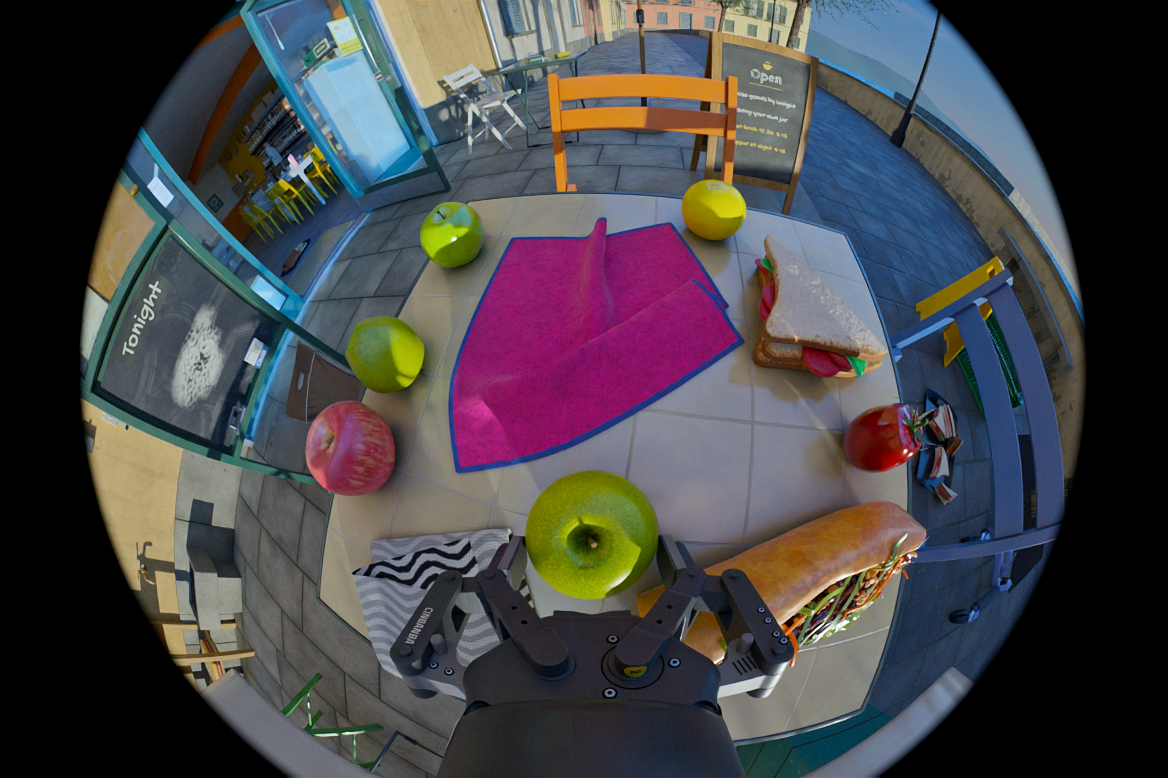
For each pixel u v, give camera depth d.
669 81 0.439
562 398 0.228
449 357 0.268
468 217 0.276
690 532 0.179
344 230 1.969
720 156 1.100
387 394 0.260
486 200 0.386
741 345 0.234
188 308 0.323
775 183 1.116
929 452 0.642
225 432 0.487
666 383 0.227
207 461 0.752
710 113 0.471
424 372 0.265
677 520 0.184
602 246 0.264
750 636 0.061
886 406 0.135
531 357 0.253
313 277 1.729
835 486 0.169
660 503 0.191
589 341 0.232
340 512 0.210
